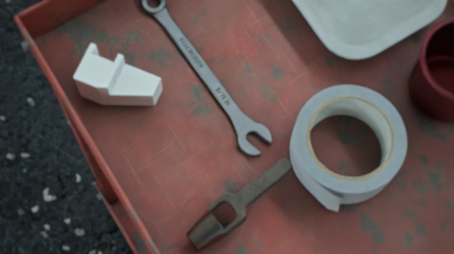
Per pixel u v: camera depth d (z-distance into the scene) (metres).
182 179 0.845
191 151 0.855
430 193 0.846
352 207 0.840
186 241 0.825
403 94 0.880
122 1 0.908
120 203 1.481
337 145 0.861
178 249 0.822
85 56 0.832
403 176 0.851
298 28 0.903
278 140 0.861
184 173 0.847
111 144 0.856
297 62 0.890
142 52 0.890
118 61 0.831
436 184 0.849
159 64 0.885
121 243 1.617
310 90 0.880
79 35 0.894
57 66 0.882
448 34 0.844
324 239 0.829
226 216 0.834
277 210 0.837
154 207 0.835
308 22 0.905
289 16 0.907
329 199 0.812
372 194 0.825
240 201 0.814
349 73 0.887
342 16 0.904
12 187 1.649
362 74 0.887
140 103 0.864
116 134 0.859
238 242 0.826
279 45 0.896
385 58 0.893
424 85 0.826
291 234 0.830
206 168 0.850
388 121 0.822
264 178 0.818
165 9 0.900
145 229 0.768
